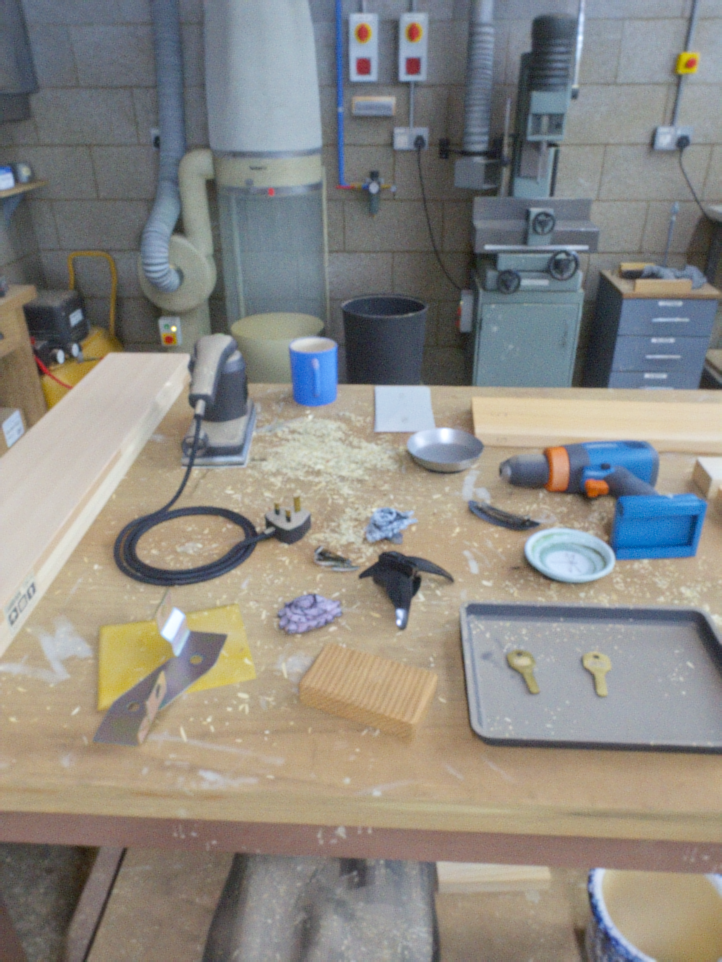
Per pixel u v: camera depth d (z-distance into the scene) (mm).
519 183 2953
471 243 2975
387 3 2854
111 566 819
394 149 3076
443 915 1124
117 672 670
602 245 3259
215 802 568
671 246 3246
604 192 3150
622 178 3119
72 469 932
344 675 632
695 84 2933
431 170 3144
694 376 3021
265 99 2591
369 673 634
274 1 2484
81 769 577
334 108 3045
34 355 2730
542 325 2957
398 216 3245
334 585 786
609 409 1148
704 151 3051
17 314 2514
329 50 2943
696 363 2993
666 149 3055
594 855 667
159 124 2880
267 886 1007
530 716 619
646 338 2953
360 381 2985
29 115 3098
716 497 915
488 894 1153
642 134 3032
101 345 3160
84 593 776
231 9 2482
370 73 2933
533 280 2862
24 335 2551
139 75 3024
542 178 2939
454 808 557
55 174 3234
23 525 814
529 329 2968
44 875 1412
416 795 555
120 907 1137
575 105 2993
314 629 723
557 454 934
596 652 683
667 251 3061
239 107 2601
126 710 623
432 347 3536
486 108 2812
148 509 928
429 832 664
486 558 829
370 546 852
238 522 889
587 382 3397
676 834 558
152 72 3016
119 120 3112
